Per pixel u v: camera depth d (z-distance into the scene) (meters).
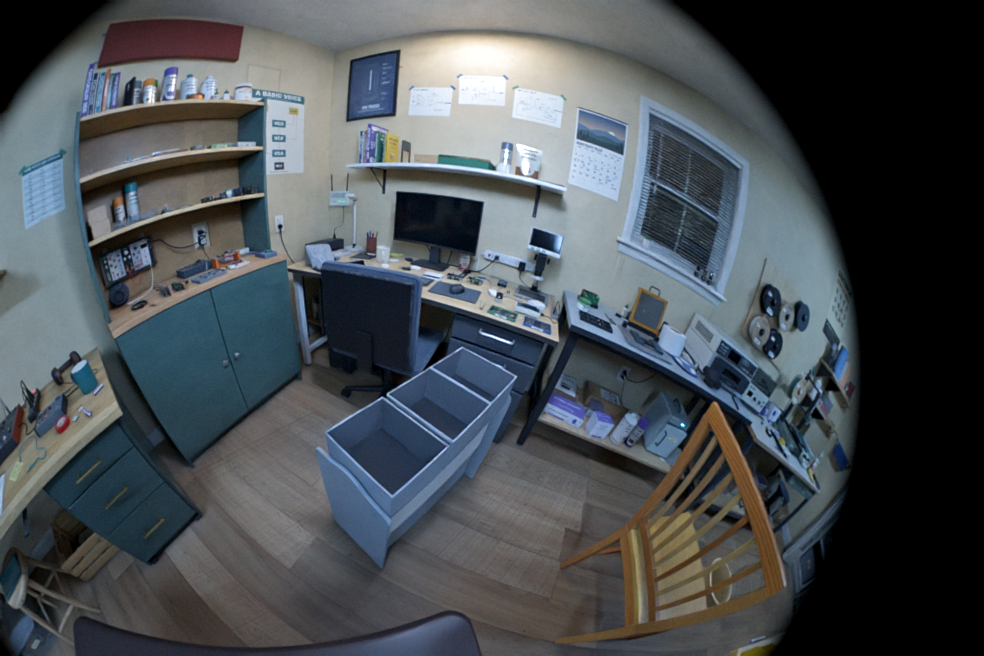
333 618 0.733
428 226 1.423
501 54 0.673
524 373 1.105
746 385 0.541
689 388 0.732
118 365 0.919
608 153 0.777
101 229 0.505
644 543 0.482
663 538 0.516
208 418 1.175
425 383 0.900
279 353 1.507
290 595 0.783
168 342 0.867
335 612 0.754
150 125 0.512
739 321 0.663
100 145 0.362
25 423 0.347
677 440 0.942
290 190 1.477
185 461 1.191
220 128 0.828
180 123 0.633
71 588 0.371
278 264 1.251
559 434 1.513
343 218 1.825
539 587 0.810
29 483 0.227
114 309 0.779
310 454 1.341
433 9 0.462
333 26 0.634
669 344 0.842
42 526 0.431
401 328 1.011
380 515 0.578
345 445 0.732
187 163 0.793
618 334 0.930
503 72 0.758
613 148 0.741
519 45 0.578
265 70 0.767
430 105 1.083
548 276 1.376
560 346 1.555
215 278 0.974
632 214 0.888
